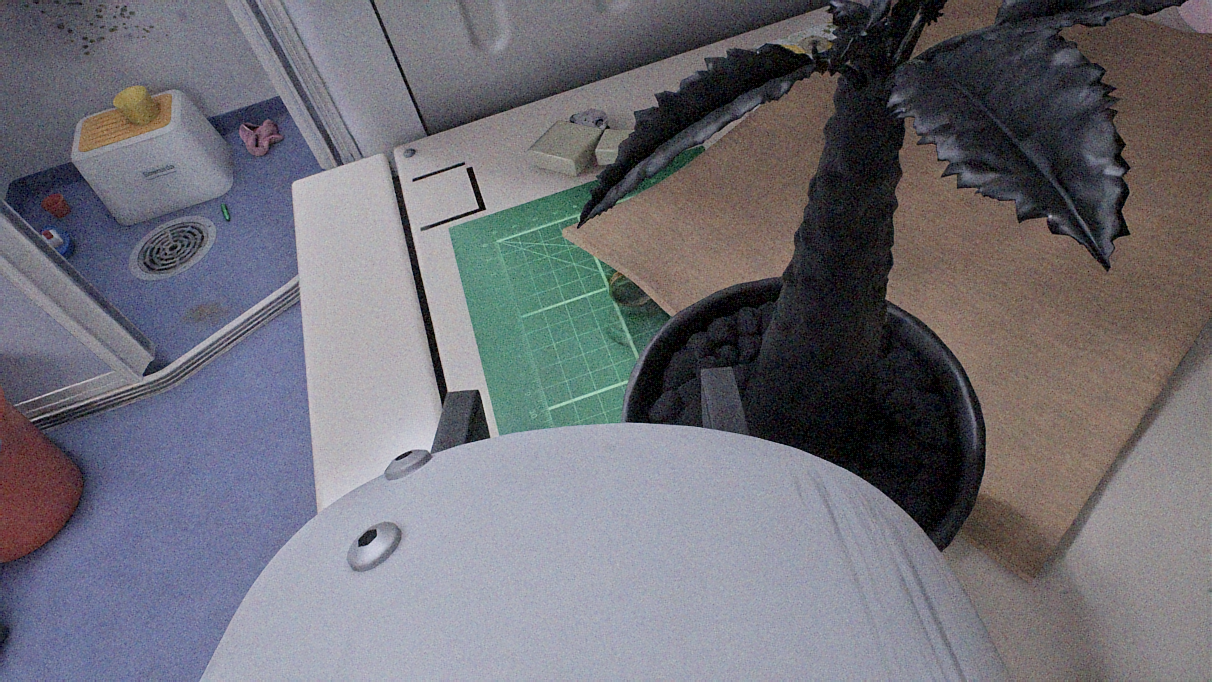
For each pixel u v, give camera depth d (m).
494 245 0.355
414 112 0.423
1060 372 0.270
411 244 0.470
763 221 0.331
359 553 0.059
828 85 0.385
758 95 0.099
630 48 0.437
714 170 0.357
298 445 1.402
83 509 1.386
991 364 0.275
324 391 0.319
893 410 0.191
